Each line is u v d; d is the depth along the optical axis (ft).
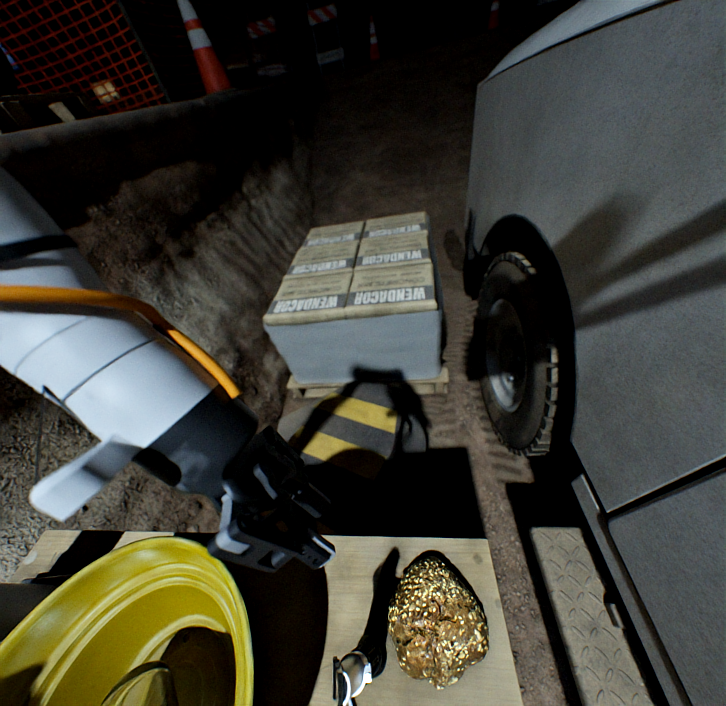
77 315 0.498
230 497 0.595
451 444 4.238
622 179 1.411
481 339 4.378
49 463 2.767
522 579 3.055
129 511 3.106
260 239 7.065
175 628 1.201
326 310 3.872
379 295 3.889
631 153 1.345
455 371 5.169
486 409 4.476
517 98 2.474
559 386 2.349
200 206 5.484
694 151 1.064
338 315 3.850
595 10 1.607
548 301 2.371
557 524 3.331
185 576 1.138
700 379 1.113
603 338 1.643
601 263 1.608
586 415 1.867
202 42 7.386
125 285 3.841
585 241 1.730
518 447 3.221
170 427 0.551
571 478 3.637
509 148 2.729
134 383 0.527
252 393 4.974
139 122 4.411
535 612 2.866
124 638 1.136
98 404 0.508
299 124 11.983
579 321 1.857
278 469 0.794
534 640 2.737
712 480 1.084
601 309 1.640
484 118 3.371
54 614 1.027
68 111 4.426
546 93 2.018
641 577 1.485
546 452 2.865
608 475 1.700
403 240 4.935
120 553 1.086
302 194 9.942
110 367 0.513
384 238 5.173
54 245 0.498
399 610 1.059
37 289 0.436
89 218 3.581
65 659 1.028
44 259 0.484
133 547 1.090
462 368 5.189
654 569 1.396
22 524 2.512
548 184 2.092
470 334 5.754
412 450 3.941
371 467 3.213
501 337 3.777
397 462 3.862
